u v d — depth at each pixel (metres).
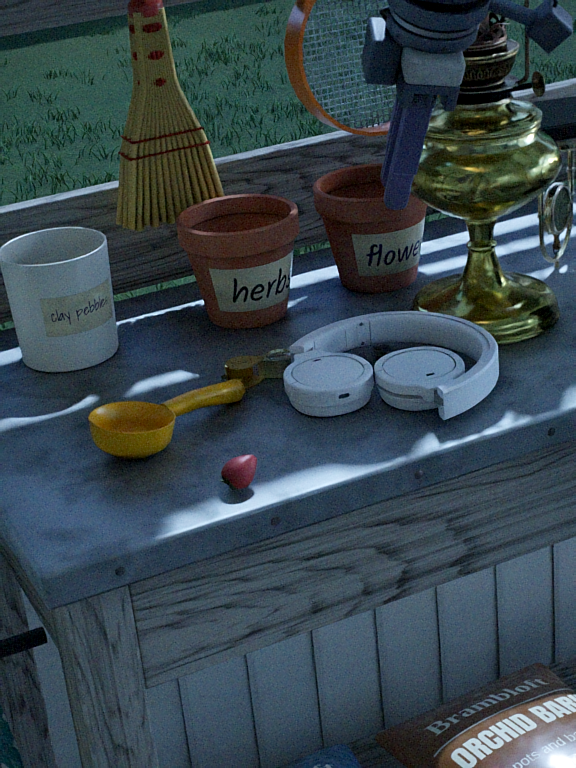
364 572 1.156
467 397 1.146
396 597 1.180
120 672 1.084
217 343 1.332
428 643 1.930
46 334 1.285
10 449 1.179
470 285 1.300
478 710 1.744
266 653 1.817
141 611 1.078
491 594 1.946
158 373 1.285
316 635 1.838
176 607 1.090
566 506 1.225
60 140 5.516
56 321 1.278
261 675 1.827
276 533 1.074
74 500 1.094
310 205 1.520
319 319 1.360
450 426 1.145
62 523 1.065
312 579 1.136
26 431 1.205
